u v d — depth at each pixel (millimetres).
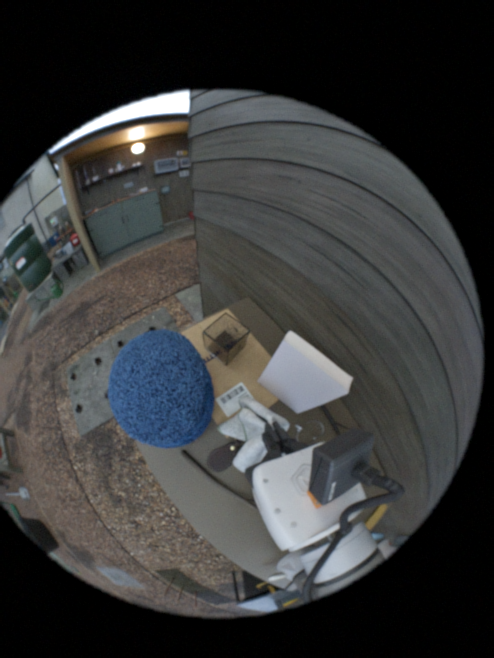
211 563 464
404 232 76
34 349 1252
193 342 445
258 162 188
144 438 218
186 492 275
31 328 1436
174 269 1752
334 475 61
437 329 86
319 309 338
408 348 162
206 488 282
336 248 217
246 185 264
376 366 251
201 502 264
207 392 299
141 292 1576
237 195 307
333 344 345
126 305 1489
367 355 266
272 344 450
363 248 165
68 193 624
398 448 202
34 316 1554
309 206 197
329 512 67
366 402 300
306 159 112
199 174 334
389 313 181
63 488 612
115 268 1866
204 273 768
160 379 230
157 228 2184
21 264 903
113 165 938
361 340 269
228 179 283
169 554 492
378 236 126
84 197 1141
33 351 1236
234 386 390
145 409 215
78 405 984
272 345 448
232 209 364
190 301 1499
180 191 2101
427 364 122
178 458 313
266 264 407
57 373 1128
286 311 448
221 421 352
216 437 339
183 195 2211
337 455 65
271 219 295
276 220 287
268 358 425
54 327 1399
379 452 277
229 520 240
